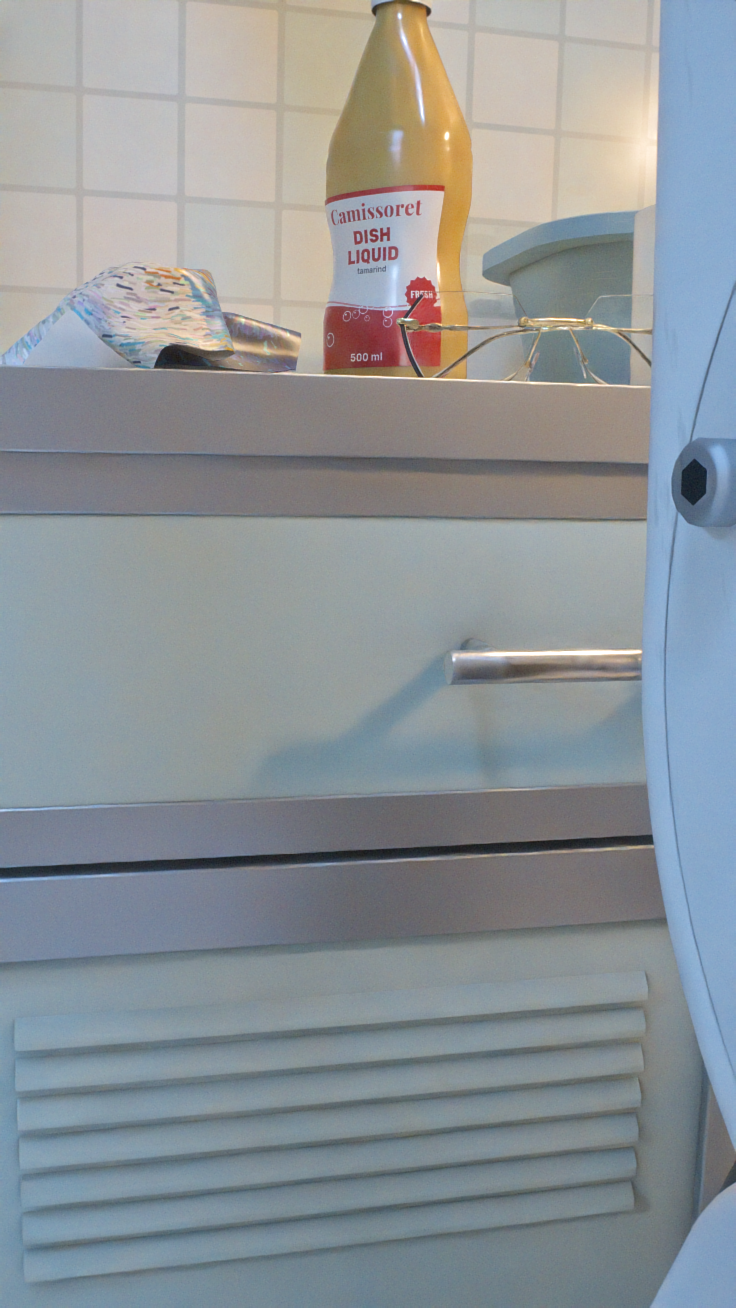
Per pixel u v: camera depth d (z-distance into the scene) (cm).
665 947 49.5
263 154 89.8
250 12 87.9
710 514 10.8
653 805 12.6
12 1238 45.4
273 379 41.2
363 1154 47.7
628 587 46.1
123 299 49.5
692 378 11.6
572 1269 51.1
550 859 47.1
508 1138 49.0
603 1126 49.9
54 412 39.9
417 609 44.4
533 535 44.9
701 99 11.3
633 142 95.6
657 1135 50.9
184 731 43.3
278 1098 46.3
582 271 73.6
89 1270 45.8
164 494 41.6
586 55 93.7
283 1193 47.4
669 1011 50.0
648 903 48.3
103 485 41.2
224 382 40.9
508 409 43.2
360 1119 47.4
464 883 46.4
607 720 46.8
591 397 43.8
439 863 46.1
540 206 94.9
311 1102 46.7
